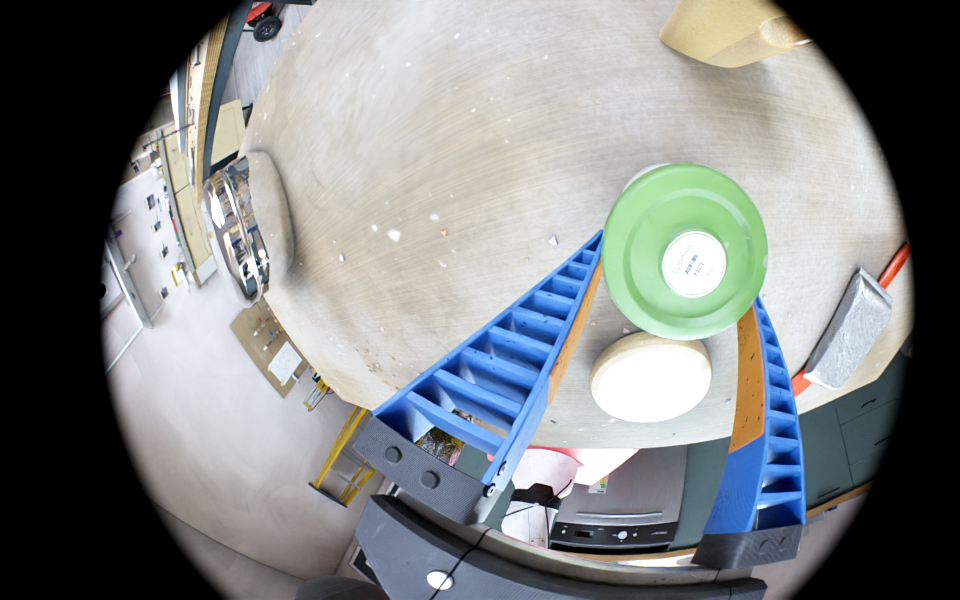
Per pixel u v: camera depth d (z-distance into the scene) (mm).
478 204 149
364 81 106
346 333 312
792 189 62
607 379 181
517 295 182
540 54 82
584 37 67
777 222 81
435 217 163
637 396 183
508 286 180
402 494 55
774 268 98
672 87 70
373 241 194
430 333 241
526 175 130
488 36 78
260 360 1347
